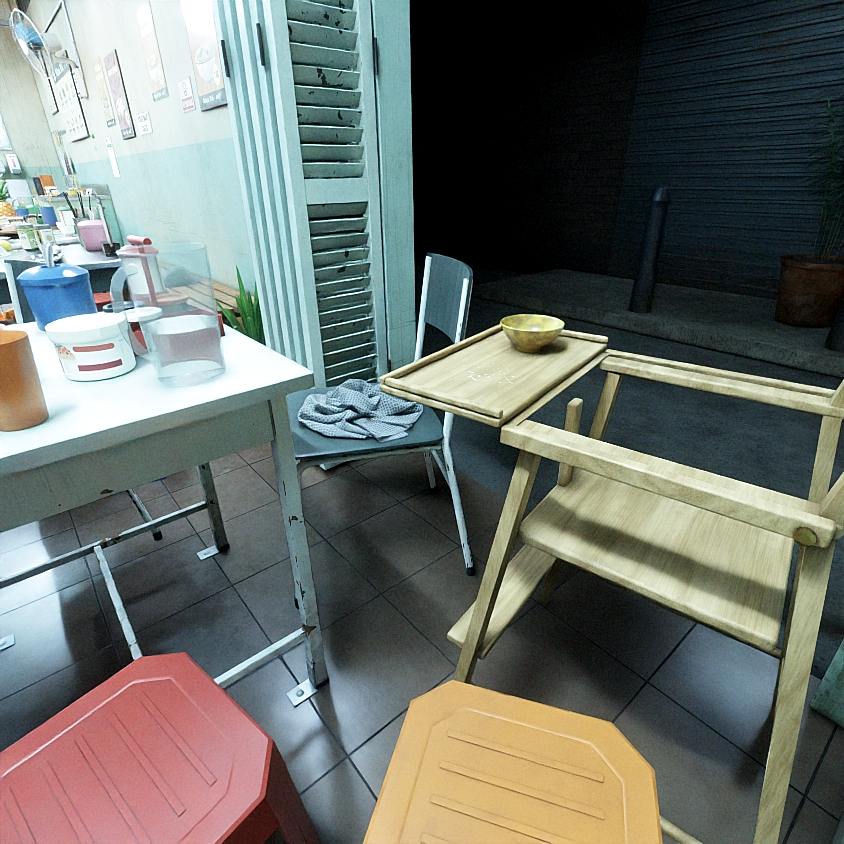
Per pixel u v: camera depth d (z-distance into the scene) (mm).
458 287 1235
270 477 1891
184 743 564
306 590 981
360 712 1057
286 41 1317
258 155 1501
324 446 1182
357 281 1720
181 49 2477
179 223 3321
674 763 955
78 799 516
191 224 3142
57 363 838
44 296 975
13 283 1420
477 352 898
